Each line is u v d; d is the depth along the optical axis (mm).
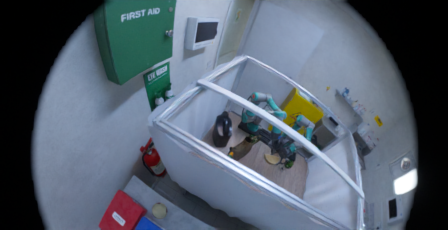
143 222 518
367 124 1327
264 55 1602
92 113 356
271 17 1055
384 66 550
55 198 213
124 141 669
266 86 2014
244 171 378
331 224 355
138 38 273
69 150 286
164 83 739
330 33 858
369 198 1246
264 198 382
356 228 405
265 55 1594
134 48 292
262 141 1317
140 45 305
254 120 1147
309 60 1392
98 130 432
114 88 411
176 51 634
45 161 153
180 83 919
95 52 208
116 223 473
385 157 1124
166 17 291
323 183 978
